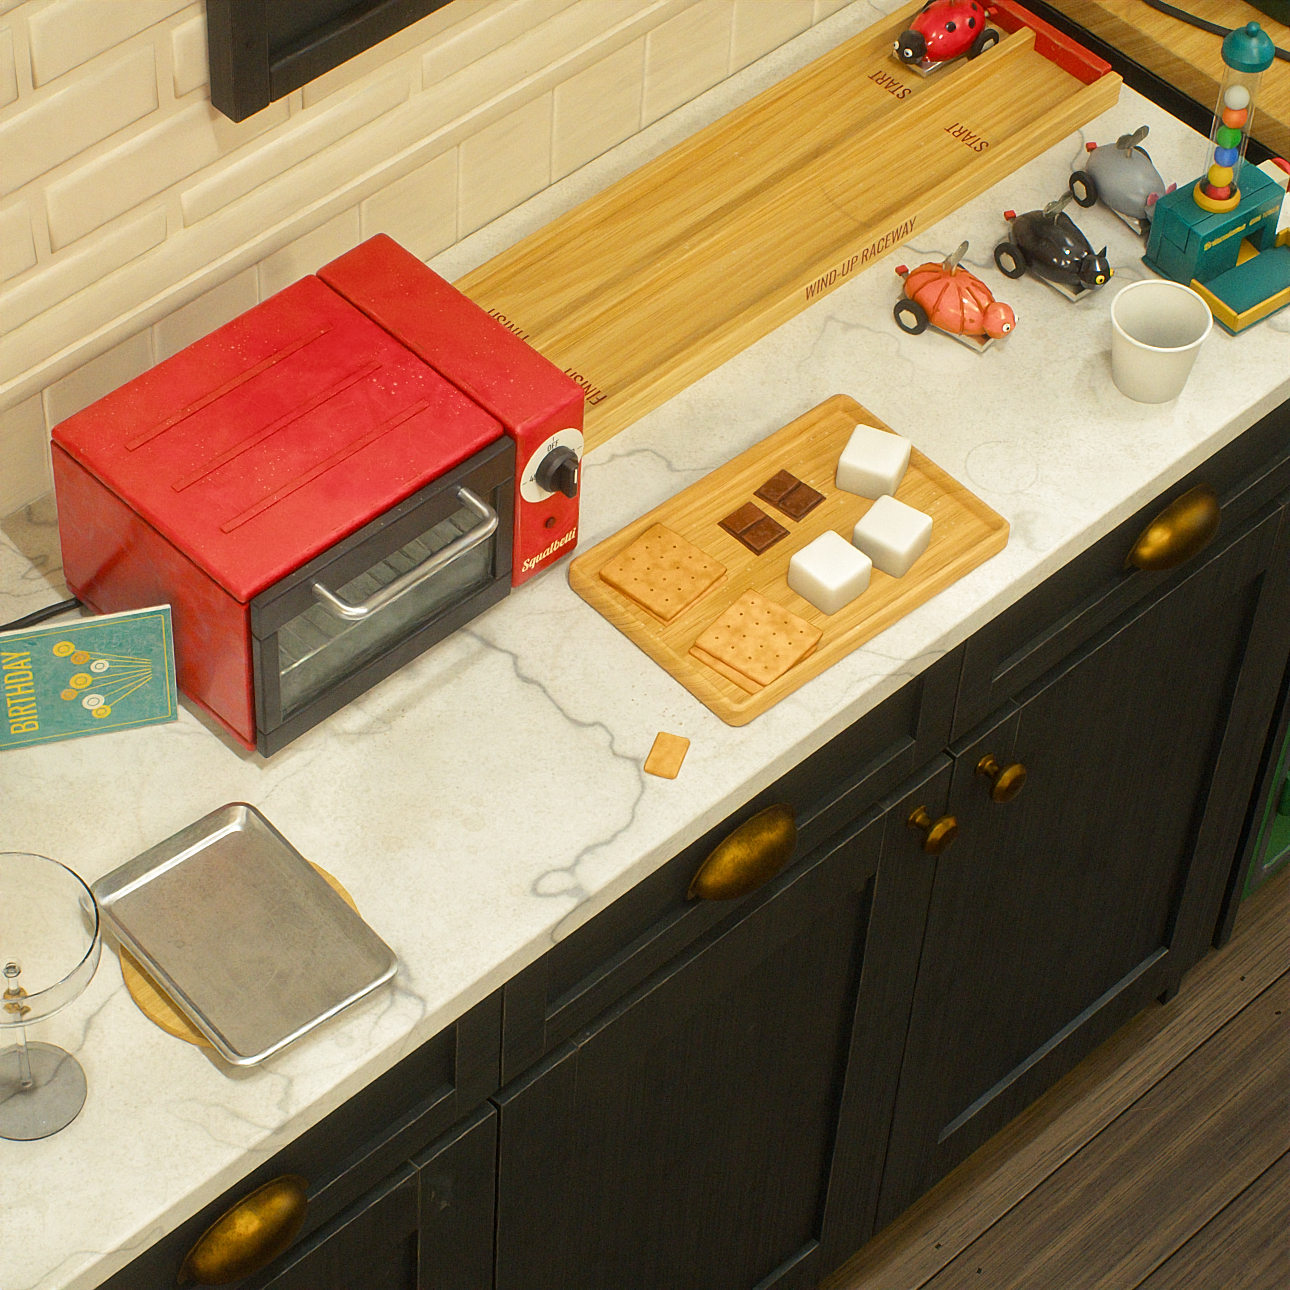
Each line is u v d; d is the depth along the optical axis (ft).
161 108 7.754
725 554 8.121
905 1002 9.354
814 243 8.796
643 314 8.607
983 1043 10.038
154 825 7.579
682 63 9.060
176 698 7.704
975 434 8.435
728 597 8.037
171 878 7.448
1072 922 9.992
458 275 8.704
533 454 7.701
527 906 7.486
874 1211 10.108
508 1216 8.328
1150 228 8.879
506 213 8.857
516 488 7.746
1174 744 9.763
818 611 8.023
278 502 7.451
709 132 8.953
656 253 8.747
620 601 8.015
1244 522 9.216
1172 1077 10.963
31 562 8.041
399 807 7.639
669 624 7.973
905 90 9.180
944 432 8.435
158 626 7.525
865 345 8.611
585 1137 8.452
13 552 8.058
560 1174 8.403
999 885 9.432
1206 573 9.144
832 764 8.243
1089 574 8.678
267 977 7.297
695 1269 9.450
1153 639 9.143
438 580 7.944
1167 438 8.455
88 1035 7.228
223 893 7.429
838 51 9.177
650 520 8.130
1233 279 8.785
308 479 7.492
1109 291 8.772
